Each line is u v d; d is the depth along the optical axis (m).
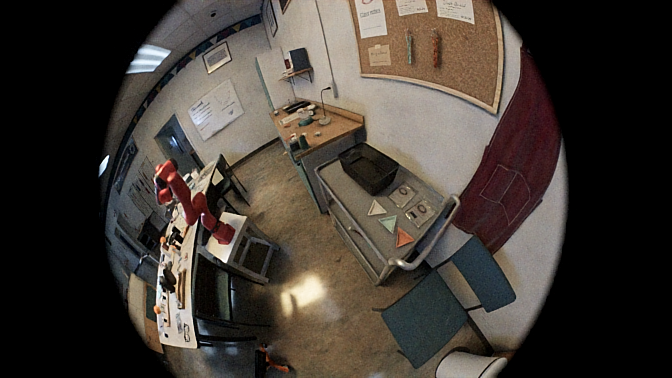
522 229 0.171
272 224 1.642
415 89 0.460
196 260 0.522
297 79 1.629
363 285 1.033
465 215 0.444
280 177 2.240
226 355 0.566
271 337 0.797
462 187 0.459
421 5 0.154
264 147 3.199
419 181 0.642
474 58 0.157
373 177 0.729
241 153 2.940
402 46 0.361
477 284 0.319
